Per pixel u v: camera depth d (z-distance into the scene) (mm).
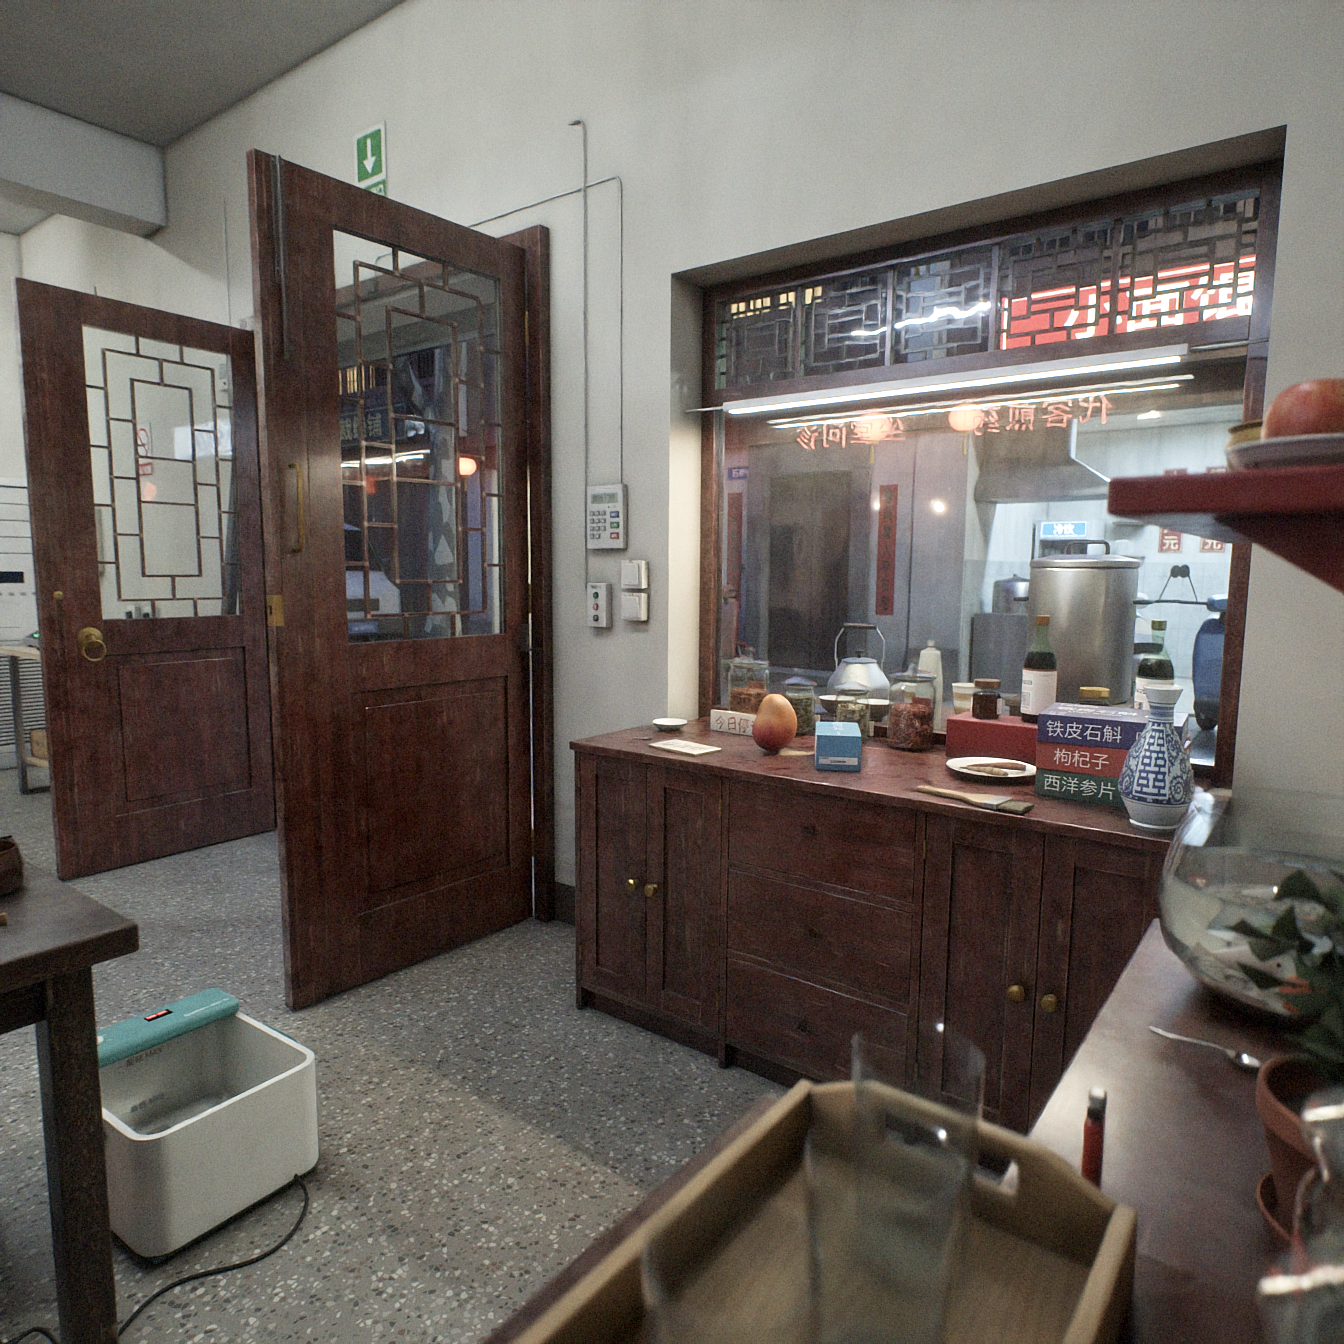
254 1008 2513
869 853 1929
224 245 4092
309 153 3645
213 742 3947
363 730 2600
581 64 2755
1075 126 1946
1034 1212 490
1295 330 1746
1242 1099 745
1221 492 505
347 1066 2224
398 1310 1495
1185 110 1822
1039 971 1732
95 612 3518
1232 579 1982
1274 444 541
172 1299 1514
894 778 2020
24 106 3916
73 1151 1290
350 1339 1438
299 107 3658
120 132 4202
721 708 2849
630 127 2664
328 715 2498
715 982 2216
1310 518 522
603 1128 1985
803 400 2467
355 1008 2517
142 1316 1479
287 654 2391
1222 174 1926
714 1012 2226
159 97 3885
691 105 2529
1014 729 2146
